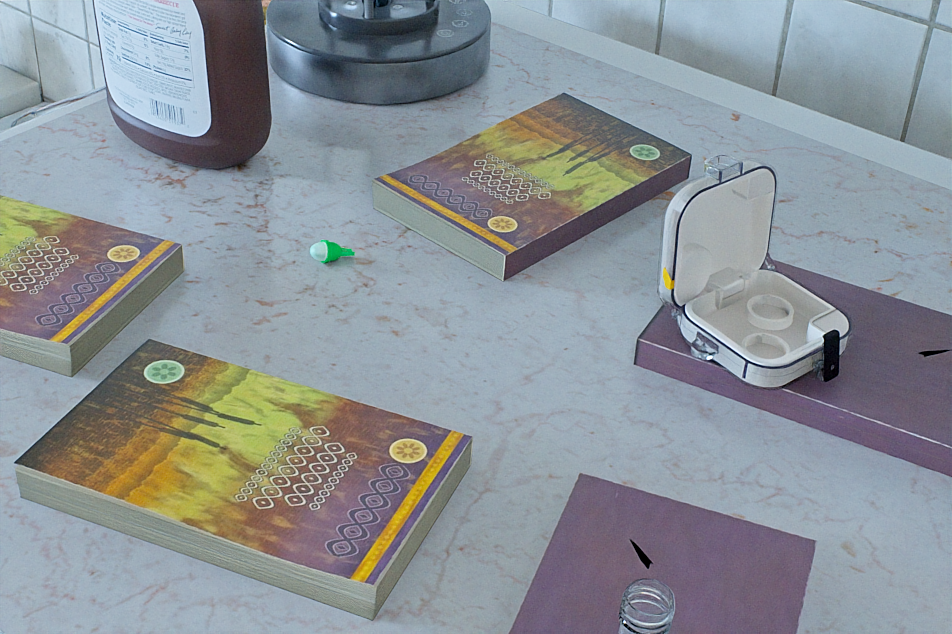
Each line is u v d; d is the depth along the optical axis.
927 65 1.029
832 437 0.689
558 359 0.730
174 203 0.837
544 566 0.579
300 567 0.577
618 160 0.869
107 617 0.571
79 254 0.754
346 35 0.960
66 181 0.851
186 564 0.598
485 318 0.756
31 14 1.742
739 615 0.565
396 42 0.954
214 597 0.583
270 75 0.983
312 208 0.840
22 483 0.620
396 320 0.751
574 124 0.903
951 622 0.593
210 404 0.656
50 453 0.621
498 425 0.683
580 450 0.671
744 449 0.678
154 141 0.863
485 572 0.603
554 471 0.658
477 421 0.685
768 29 1.099
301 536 0.590
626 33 1.186
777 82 1.116
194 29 0.803
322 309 0.755
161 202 0.837
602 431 0.684
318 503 0.606
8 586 0.582
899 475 0.668
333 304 0.760
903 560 0.621
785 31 1.092
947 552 0.627
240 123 0.843
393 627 0.575
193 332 0.733
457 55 0.956
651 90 0.994
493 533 0.622
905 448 0.672
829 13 1.061
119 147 0.889
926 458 0.669
